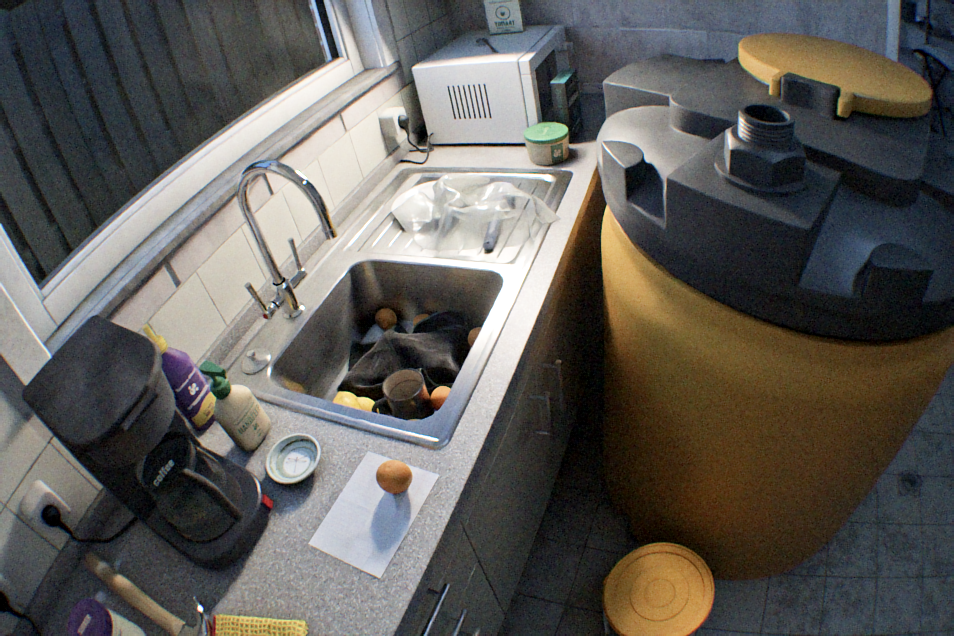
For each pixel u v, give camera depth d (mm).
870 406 701
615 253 1048
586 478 1668
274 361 1004
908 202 604
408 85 1592
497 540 1058
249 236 1087
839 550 1208
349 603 612
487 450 799
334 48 1381
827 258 622
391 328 1188
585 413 1869
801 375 731
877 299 574
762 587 1218
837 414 731
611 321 1151
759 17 1334
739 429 871
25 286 662
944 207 596
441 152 1582
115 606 618
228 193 985
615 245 1050
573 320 1453
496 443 963
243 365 999
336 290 1164
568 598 1365
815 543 1105
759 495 952
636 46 1589
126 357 560
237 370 1002
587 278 1577
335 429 849
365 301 1256
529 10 1643
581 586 1386
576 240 1384
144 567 677
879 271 548
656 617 1019
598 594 1354
